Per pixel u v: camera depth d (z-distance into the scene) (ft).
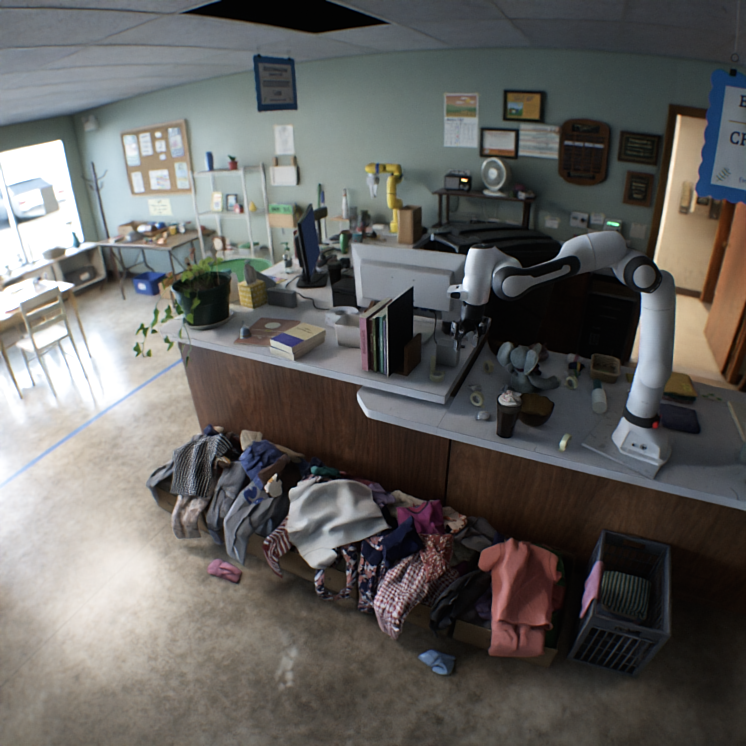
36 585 6.572
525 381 5.945
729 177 3.585
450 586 5.817
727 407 5.534
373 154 12.728
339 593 6.375
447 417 5.728
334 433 7.533
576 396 5.978
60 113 15.942
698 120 13.228
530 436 5.323
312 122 13.015
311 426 7.708
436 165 12.094
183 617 6.276
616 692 4.938
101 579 6.789
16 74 6.771
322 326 7.596
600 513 5.909
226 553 7.347
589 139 9.902
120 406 11.251
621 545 5.902
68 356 13.909
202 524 7.629
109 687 5.224
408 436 6.834
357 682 5.441
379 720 4.985
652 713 4.600
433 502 6.753
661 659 5.205
